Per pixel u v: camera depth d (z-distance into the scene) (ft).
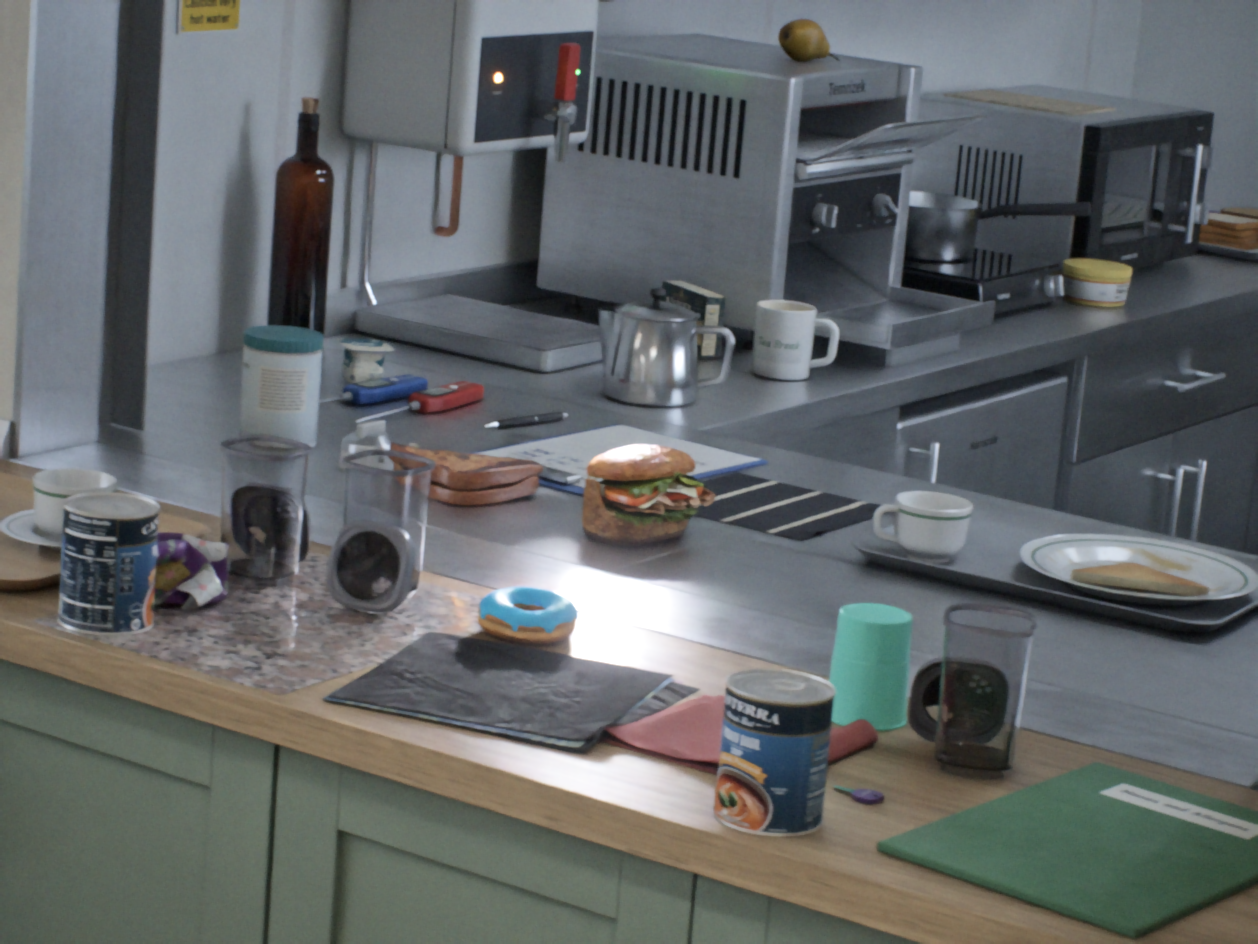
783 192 14.708
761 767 8.425
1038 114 17.545
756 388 14.126
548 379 13.940
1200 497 17.677
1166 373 17.304
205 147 13.618
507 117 14.139
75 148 11.706
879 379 14.553
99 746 9.771
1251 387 18.367
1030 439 16.117
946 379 14.995
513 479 11.735
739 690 8.470
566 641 10.066
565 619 9.995
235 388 13.239
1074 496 16.617
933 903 8.104
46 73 11.504
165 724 9.606
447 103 13.948
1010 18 19.573
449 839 9.067
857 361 14.924
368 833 9.229
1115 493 17.048
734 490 12.208
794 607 10.677
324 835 9.322
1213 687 10.166
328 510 11.392
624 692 9.546
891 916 8.178
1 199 11.650
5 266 11.688
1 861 10.118
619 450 11.310
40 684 9.871
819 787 8.504
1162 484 17.556
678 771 8.920
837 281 15.664
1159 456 17.446
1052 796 8.894
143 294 12.224
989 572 11.288
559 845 8.855
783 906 8.476
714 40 15.966
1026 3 19.712
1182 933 8.011
